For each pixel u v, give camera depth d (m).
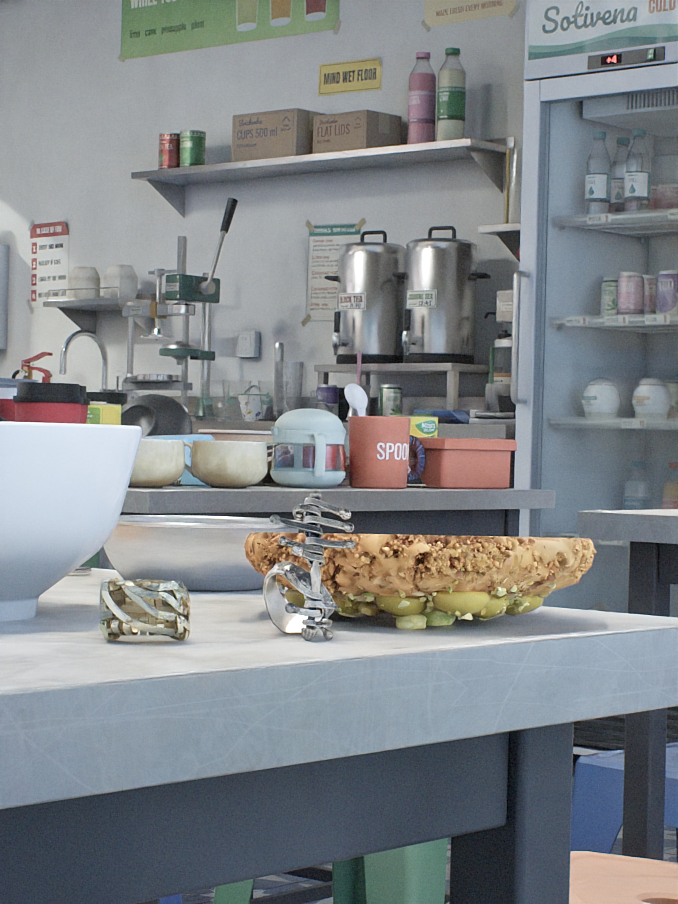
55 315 7.265
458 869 0.669
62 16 7.257
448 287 5.811
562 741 0.669
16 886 0.500
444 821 0.630
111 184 7.080
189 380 6.820
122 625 0.560
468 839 0.666
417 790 0.619
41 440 0.584
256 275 6.623
